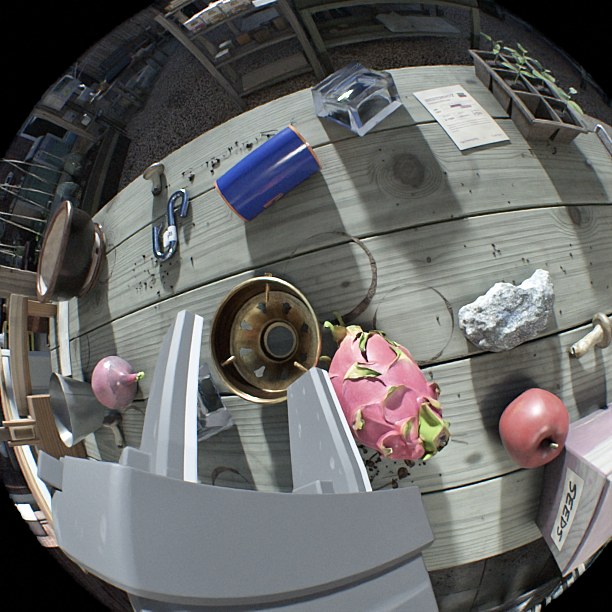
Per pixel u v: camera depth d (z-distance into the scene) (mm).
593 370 181
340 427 98
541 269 192
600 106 555
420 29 807
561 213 201
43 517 691
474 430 217
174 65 1755
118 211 384
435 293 237
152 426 57
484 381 219
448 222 237
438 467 223
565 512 121
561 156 197
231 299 249
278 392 244
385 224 253
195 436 55
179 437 52
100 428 364
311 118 286
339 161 271
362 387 170
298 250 275
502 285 196
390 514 63
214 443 288
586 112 668
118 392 279
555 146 199
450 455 221
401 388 158
